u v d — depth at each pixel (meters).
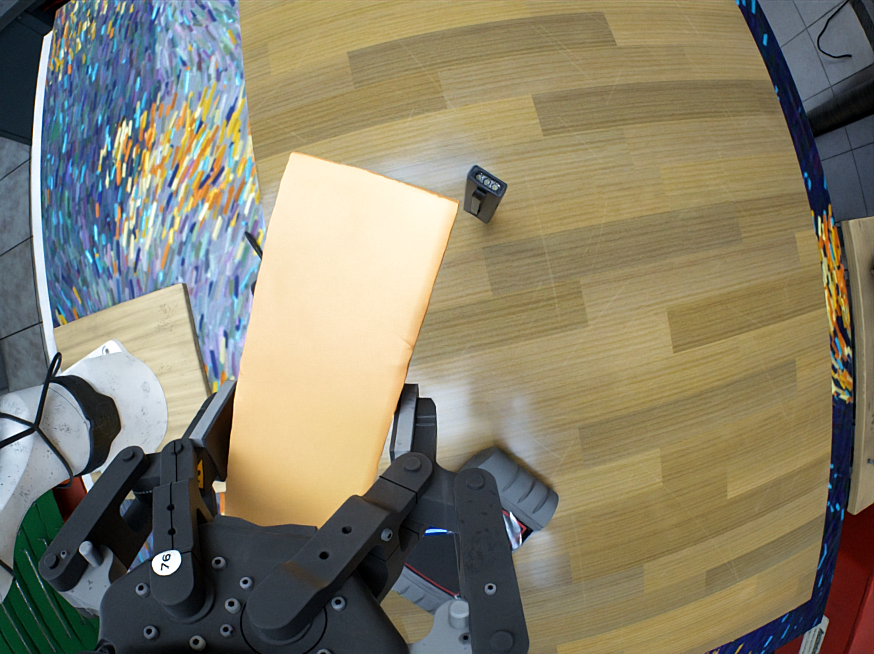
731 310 0.498
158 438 0.515
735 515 0.515
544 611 0.534
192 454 0.128
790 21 0.866
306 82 0.499
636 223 0.496
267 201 0.511
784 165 0.480
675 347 0.504
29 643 0.661
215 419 0.145
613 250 0.500
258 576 0.094
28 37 0.662
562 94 0.489
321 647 0.079
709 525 0.517
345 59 0.496
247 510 0.155
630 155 0.491
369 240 0.131
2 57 0.661
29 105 0.926
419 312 0.136
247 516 0.156
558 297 0.506
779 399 0.502
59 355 0.417
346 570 0.093
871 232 0.553
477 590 0.091
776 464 0.508
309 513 0.155
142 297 0.513
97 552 0.094
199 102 0.506
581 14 0.479
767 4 0.925
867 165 0.793
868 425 0.576
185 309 0.512
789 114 0.474
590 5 0.477
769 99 0.474
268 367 0.140
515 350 0.512
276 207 0.128
